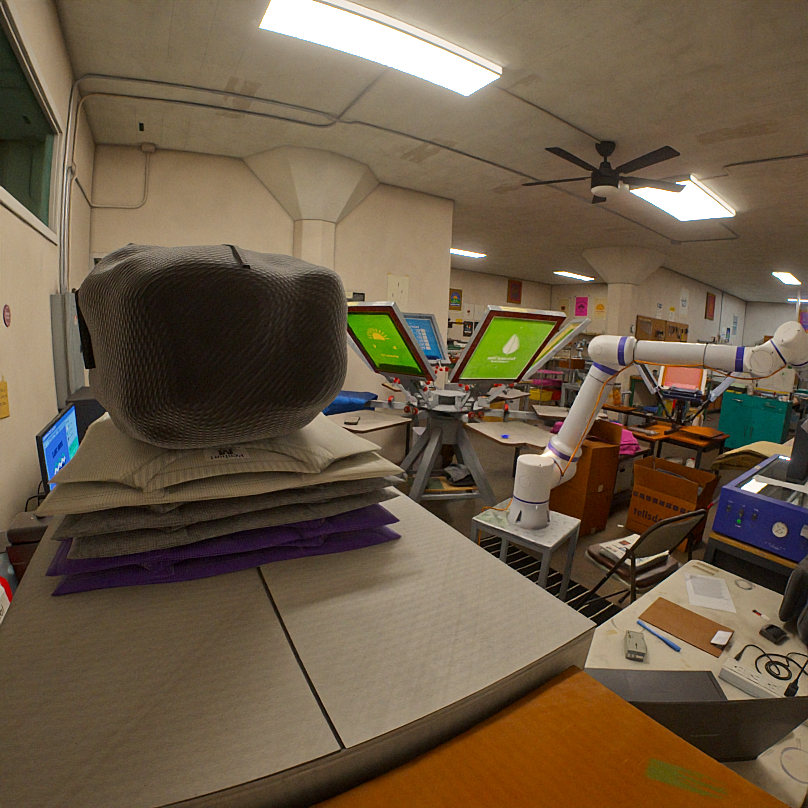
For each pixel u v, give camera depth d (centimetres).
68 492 28.6
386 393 450.9
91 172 266.2
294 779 16.8
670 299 740.2
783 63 135.7
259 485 34.0
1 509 107.2
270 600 30.4
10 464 119.4
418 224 431.3
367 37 165.8
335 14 148.7
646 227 467.5
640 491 307.9
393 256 423.9
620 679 82.3
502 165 334.5
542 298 1158.7
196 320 28.7
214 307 29.2
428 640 26.7
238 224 341.0
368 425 238.9
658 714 51.8
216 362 30.3
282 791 16.6
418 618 29.0
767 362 107.9
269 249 359.6
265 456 37.8
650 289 693.3
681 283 756.9
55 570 26.4
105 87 194.0
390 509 47.4
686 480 270.1
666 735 19.2
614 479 308.4
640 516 308.1
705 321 849.1
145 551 30.5
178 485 32.6
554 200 415.8
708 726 52.3
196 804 14.4
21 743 14.6
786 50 126.7
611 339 148.6
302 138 293.9
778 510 120.2
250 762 16.7
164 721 18.2
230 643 24.9
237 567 33.3
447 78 199.9
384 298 428.2
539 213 471.3
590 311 1066.5
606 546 193.4
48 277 173.9
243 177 333.9
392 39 167.2
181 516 30.9
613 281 646.0
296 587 31.7
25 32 96.2
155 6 135.9
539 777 17.6
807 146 199.8
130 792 14.0
